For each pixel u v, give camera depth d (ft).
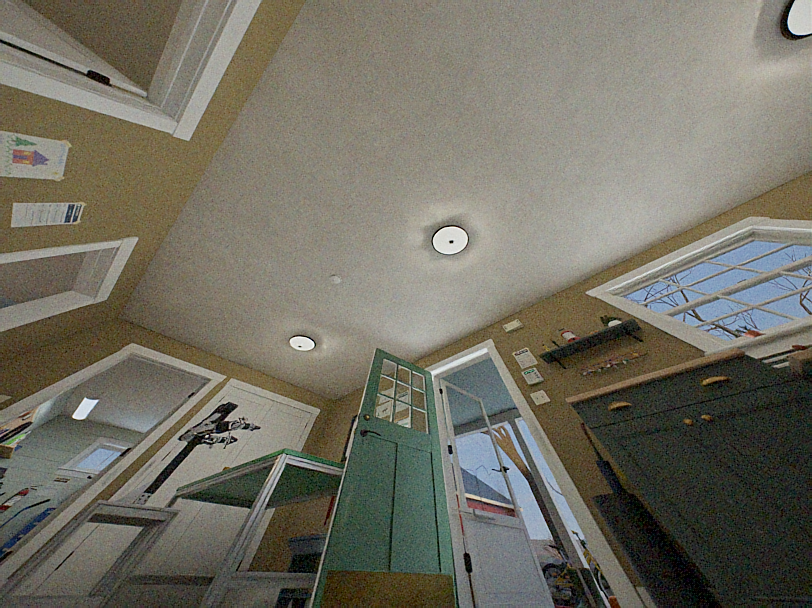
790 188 5.782
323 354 10.595
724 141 5.433
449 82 4.834
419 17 4.284
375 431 5.587
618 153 5.600
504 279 7.926
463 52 4.561
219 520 7.192
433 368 9.408
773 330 4.148
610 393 3.761
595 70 4.705
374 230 6.867
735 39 4.424
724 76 4.744
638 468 2.945
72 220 4.554
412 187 6.116
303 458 4.689
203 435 5.625
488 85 4.858
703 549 2.268
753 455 2.489
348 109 5.122
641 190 6.117
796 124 5.224
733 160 5.673
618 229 6.788
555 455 4.636
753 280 4.913
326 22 4.331
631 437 3.221
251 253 7.379
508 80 4.808
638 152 5.584
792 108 5.051
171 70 3.864
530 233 6.887
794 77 4.745
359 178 5.991
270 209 6.506
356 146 5.554
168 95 4.089
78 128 3.436
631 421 3.333
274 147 5.580
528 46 4.503
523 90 4.903
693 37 4.412
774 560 2.037
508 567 5.127
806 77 4.744
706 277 5.678
